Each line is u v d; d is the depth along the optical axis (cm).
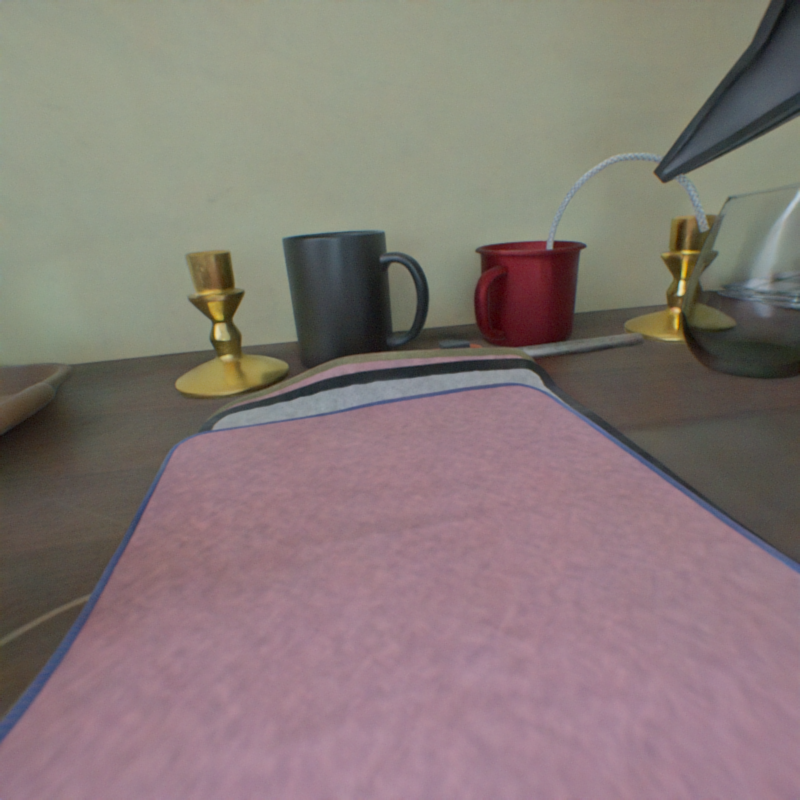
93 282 41.9
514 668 12.1
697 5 42.0
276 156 40.5
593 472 20.3
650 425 25.3
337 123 40.3
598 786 10.2
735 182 47.9
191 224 41.5
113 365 42.5
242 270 43.6
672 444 23.3
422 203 43.9
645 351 36.8
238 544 17.4
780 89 27.1
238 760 10.7
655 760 10.6
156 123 38.3
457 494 19.4
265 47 37.6
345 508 19.0
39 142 38.0
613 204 46.7
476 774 10.3
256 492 20.6
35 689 12.9
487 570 15.4
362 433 25.3
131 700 12.1
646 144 45.0
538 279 36.5
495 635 13.1
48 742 11.7
